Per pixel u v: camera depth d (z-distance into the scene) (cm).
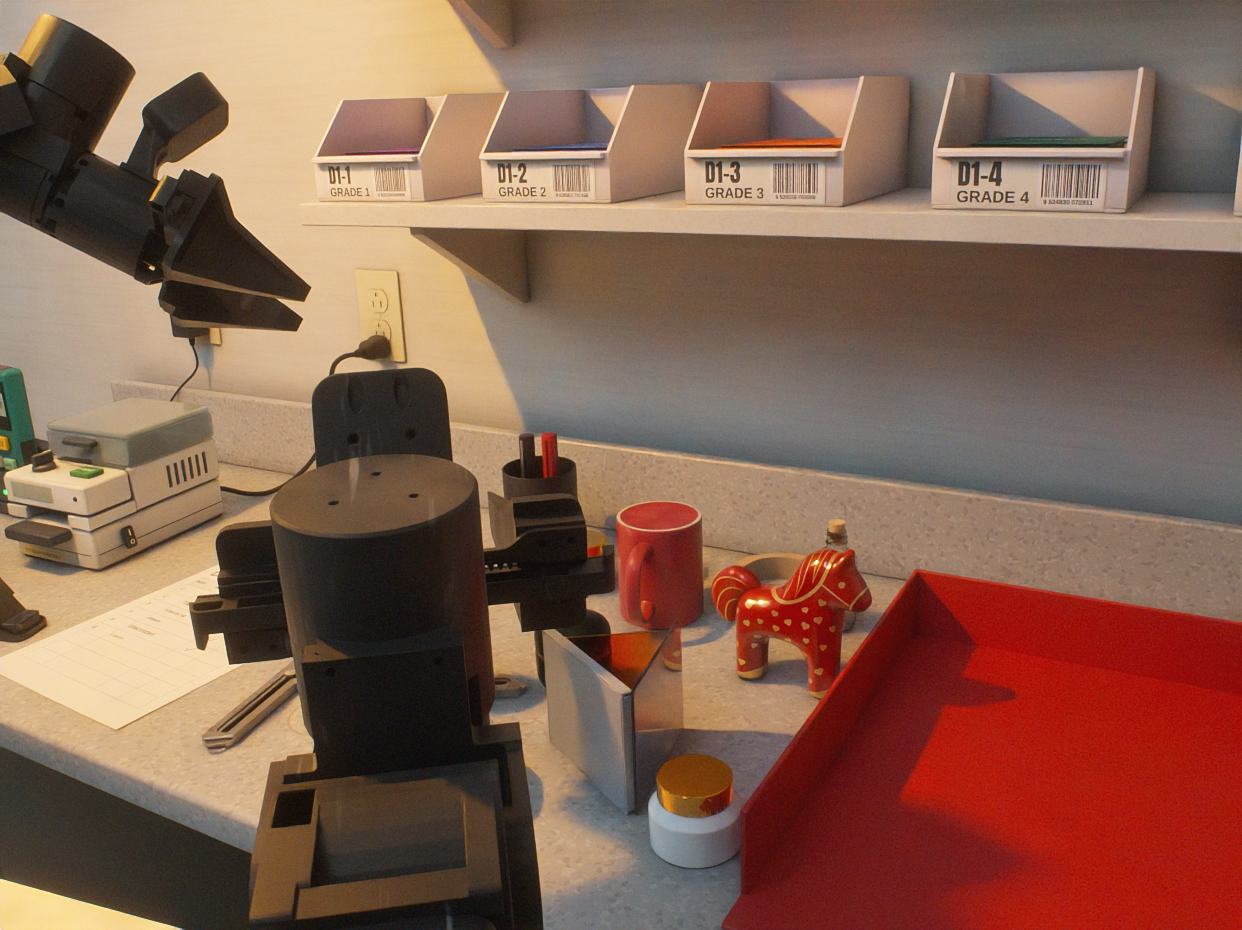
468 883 25.7
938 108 100.6
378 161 107.4
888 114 95.9
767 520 116.7
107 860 120.8
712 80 110.3
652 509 105.8
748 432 119.7
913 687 90.4
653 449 122.3
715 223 90.8
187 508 130.6
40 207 63.6
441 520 31.3
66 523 121.0
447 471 34.4
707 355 119.4
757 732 85.6
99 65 64.1
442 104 107.9
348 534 30.4
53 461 123.9
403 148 120.1
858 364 111.4
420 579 31.3
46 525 120.7
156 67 147.4
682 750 83.6
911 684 90.8
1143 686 88.9
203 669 98.3
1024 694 88.6
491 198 103.5
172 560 123.0
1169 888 66.2
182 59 144.7
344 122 115.2
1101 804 74.4
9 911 64.9
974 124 93.1
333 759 31.8
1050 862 69.1
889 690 90.1
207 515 133.6
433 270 134.2
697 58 110.4
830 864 69.9
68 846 116.2
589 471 126.1
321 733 31.4
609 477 125.0
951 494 106.1
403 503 32.2
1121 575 100.3
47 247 169.9
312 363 148.6
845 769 79.8
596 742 78.0
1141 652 89.9
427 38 125.2
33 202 63.5
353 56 130.9
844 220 85.5
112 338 168.2
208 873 134.2
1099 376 100.5
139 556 124.5
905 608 95.1
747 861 66.9
